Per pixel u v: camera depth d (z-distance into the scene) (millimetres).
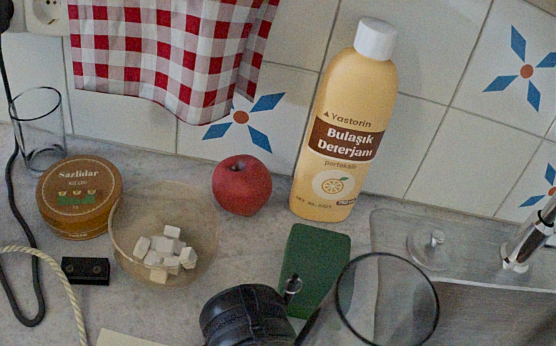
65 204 403
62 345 327
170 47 353
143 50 362
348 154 418
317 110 402
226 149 517
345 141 407
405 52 402
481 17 359
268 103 465
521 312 497
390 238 491
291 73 436
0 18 347
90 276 371
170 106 382
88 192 421
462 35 377
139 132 512
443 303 487
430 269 462
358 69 354
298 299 377
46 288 365
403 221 515
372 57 349
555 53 365
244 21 346
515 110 425
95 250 410
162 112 488
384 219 512
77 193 417
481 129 451
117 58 365
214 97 373
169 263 398
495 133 452
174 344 356
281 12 390
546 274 486
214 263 429
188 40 338
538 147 456
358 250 473
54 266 363
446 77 413
